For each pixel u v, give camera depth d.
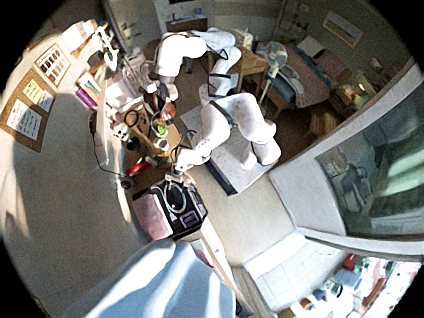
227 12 1.501
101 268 0.267
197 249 0.677
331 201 0.757
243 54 1.110
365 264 0.867
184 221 0.752
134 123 0.993
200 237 0.701
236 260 1.385
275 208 1.561
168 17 1.508
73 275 0.141
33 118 0.127
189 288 0.286
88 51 0.496
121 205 0.617
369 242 0.403
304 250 1.393
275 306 1.140
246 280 1.060
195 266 0.428
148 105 0.675
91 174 0.464
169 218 0.756
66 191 0.278
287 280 1.273
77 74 0.406
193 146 0.488
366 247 0.459
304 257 1.363
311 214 1.080
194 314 0.186
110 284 0.080
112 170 0.669
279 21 1.840
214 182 1.641
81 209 0.325
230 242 1.449
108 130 0.764
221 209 1.556
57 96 0.260
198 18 1.581
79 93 0.370
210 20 1.658
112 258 0.351
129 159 0.911
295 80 1.345
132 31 2.062
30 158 0.127
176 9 1.383
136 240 0.581
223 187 1.480
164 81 0.339
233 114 1.042
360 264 0.882
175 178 0.652
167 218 0.756
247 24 1.898
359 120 0.372
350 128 0.444
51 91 0.205
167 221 0.732
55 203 0.208
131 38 2.159
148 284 0.175
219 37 0.354
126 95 0.936
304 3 0.883
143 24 2.055
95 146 0.468
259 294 0.838
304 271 1.297
